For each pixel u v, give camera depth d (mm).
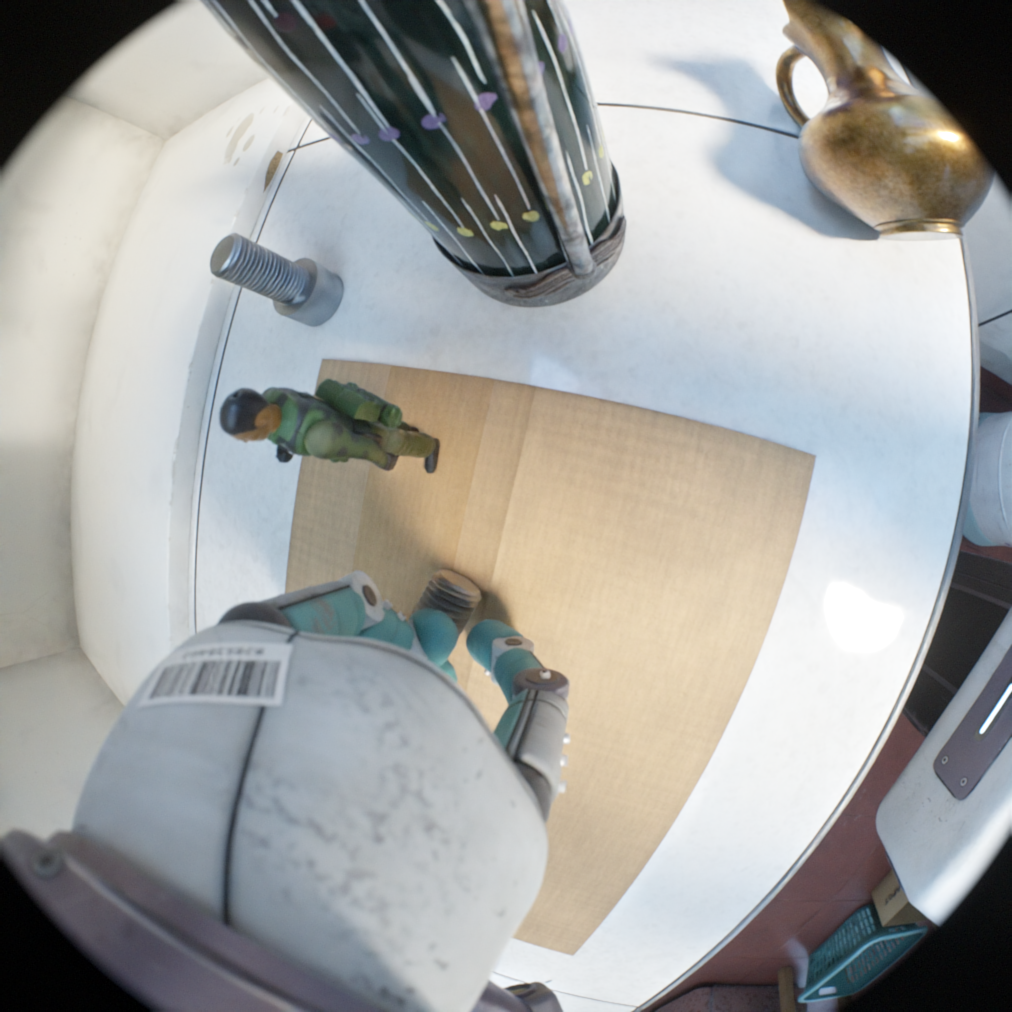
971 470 100
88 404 271
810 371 125
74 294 238
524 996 59
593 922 160
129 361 236
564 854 163
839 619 125
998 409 633
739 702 140
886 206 74
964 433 100
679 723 145
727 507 136
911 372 108
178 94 177
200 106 204
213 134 208
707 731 141
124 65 111
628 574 149
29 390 225
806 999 601
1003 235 226
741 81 112
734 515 135
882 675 118
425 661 59
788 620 133
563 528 156
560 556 157
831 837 851
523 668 117
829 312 119
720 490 137
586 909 161
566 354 154
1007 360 476
